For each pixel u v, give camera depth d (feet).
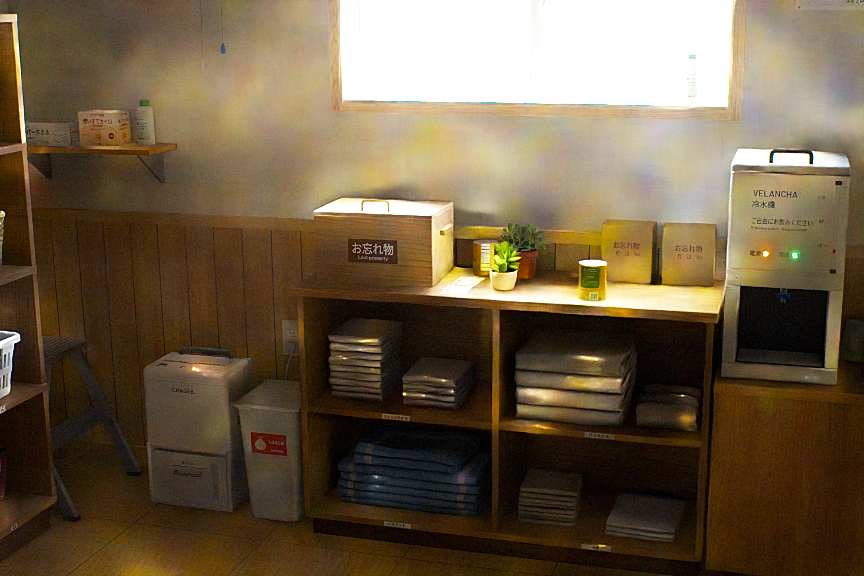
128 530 12.517
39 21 13.343
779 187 10.201
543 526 11.849
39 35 13.383
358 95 12.828
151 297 13.727
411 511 12.228
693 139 11.623
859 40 10.991
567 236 12.169
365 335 12.049
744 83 11.370
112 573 11.562
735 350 10.633
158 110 13.172
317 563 11.761
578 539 11.553
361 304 12.969
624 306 10.826
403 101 12.333
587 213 12.082
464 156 12.310
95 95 13.351
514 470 12.274
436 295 11.299
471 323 12.661
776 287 10.399
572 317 12.335
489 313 12.580
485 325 12.622
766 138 11.426
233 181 13.107
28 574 11.540
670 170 11.752
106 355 14.077
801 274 10.311
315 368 12.149
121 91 13.248
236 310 13.453
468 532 11.792
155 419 12.876
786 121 11.339
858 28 10.970
